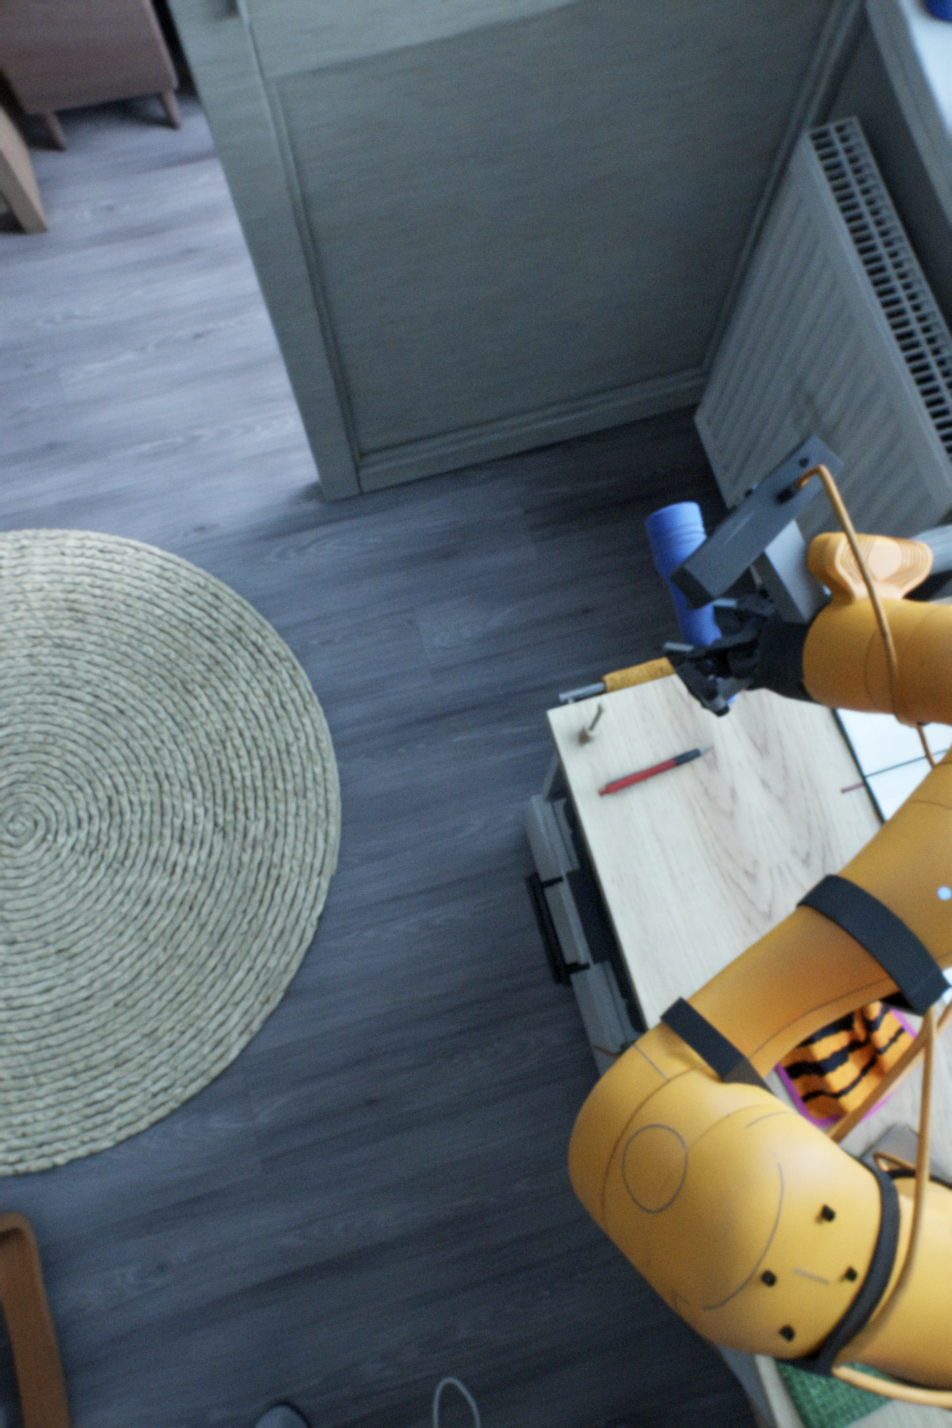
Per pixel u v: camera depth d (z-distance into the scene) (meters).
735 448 1.683
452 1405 1.529
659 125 1.329
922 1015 0.420
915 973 0.415
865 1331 0.379
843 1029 0.933
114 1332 1.554
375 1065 1.656
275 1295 1.567
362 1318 1.558
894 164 1.241
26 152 2.114
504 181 1.337
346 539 1.911
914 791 0.456
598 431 1.974
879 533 1.295
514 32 1.147
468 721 1.815
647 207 1.462
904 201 1.238
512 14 1.098
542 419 1.884
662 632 1.862
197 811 1.761
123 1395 1.534
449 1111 1.637
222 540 1.909
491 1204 1.601
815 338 1.325
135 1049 1.655
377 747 1.801
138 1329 1.555
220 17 1.014
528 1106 1.640
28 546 1.896
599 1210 0.399
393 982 1.691
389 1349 1.548
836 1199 0.362
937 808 0.433
